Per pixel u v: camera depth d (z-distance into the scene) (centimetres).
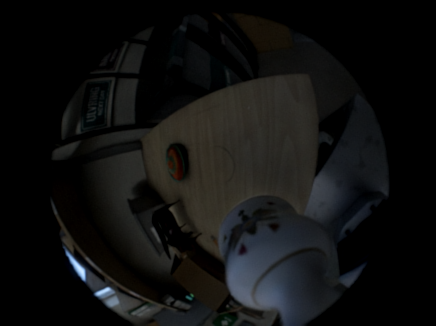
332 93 34.0
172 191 32.1
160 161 31.8
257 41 36.4
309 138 8.5
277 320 95.6
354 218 10.9
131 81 28.8
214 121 15.3
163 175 33.2
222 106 13.5
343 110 12.7
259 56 54.2
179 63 13.9
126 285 19.8
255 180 14.3
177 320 40.9
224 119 14.1
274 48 39.4
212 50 25.8
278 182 12.3
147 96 37.8
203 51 20.2
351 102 7.8
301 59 33.8
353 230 10.8
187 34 13.4
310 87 5.9
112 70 15.0
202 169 20.1
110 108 25.5
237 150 14.6
